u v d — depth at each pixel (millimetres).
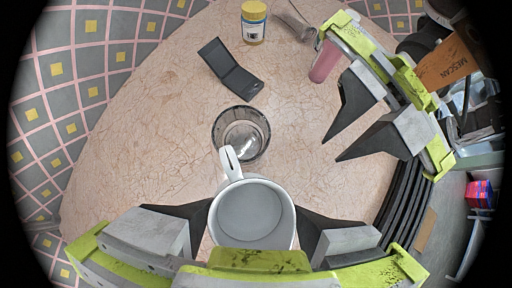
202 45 372
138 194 286
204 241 273
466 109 68
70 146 256
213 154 312
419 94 75
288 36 387
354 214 291
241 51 369
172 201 288
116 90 332
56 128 200
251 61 362
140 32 292
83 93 240
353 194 300
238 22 395
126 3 207
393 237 244
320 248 71
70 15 118
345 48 114
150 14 280
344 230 73
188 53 366
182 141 315
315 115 336
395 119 95
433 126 81
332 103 345
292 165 312
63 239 226
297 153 317
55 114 187
